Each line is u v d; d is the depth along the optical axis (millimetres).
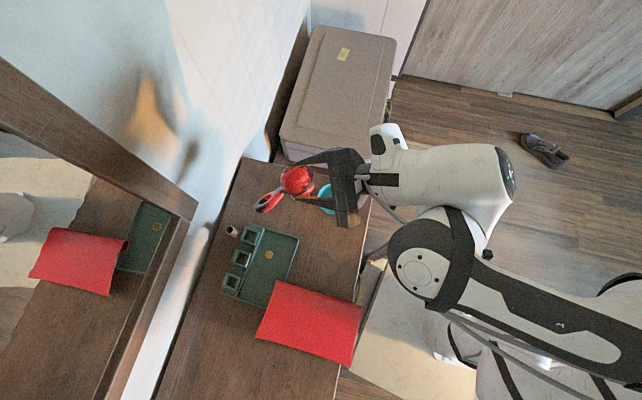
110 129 423
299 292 773
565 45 1636
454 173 348
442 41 1759
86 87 372
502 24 1576
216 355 763
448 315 340
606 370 260
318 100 1172
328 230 876
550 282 1615
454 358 789
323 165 1258
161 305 682
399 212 1745
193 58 582
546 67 1793
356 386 1443
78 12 340
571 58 1699
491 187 329
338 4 1385
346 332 761
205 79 644
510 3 1467
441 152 369
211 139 737
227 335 779
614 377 260
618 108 1948
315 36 1289
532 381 491
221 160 825
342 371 1464
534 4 1445
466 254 298
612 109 1968
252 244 833
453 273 297
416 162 388
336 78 1209
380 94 1187
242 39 779
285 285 775
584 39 1580
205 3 579
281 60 1166
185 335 778
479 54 1781
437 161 364
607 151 1891
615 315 257
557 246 1682
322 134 1123
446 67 1932
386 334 886
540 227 1719
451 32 1691
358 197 480
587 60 1687
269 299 806
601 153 1886
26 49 297
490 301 292
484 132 1933
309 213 893
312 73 1219
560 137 1924
